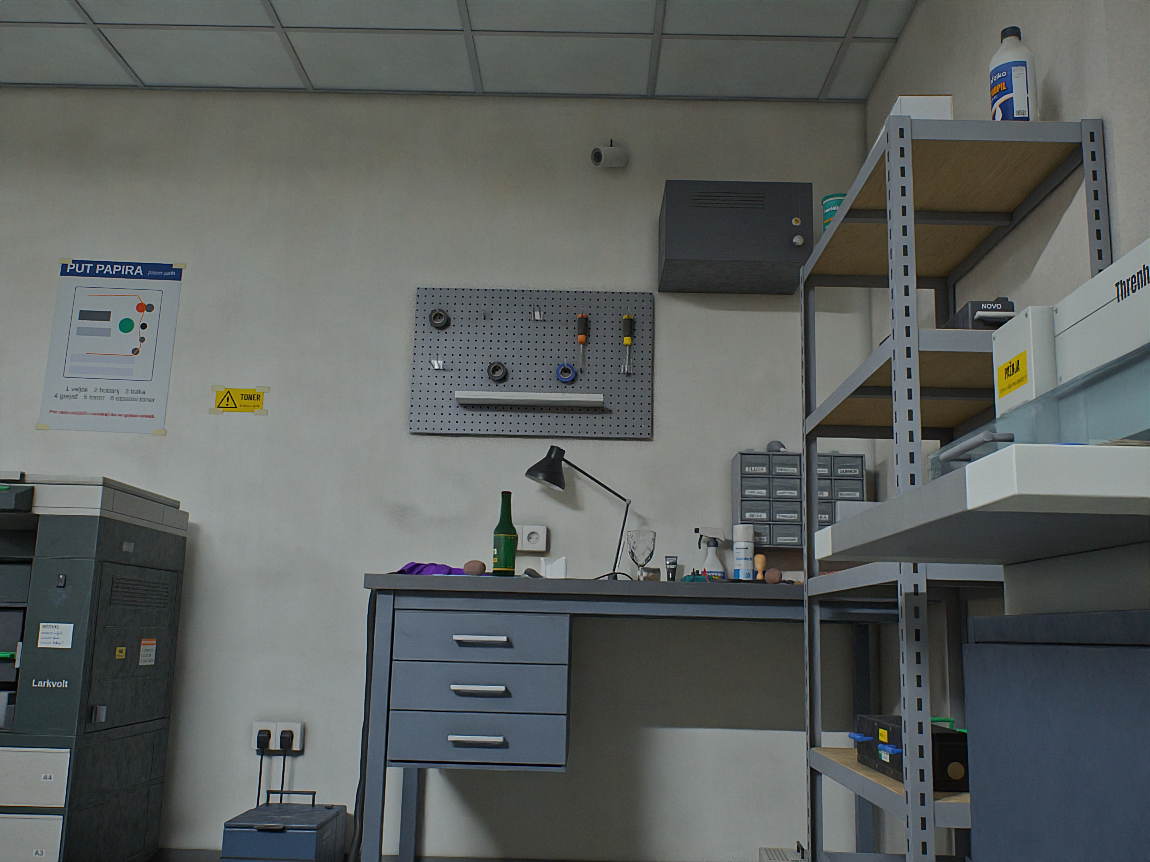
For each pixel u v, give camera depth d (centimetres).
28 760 275.9
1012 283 245.1
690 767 343.9
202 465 363.6
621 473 361.6
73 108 388.2
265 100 388.0
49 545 286.0
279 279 375.5
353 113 386.7
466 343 367.6
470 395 354.3
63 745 276.5
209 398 367.9
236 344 371.3
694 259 339.8
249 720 348.0
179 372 369.7
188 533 359.4
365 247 377.3
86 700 282.4
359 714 348.0
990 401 249.1
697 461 362.1
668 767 344.0
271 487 362.0
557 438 364.1
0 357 371.3
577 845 339.9
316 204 380.5
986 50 265.2
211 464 363.7
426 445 364.1
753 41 348.4
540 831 340.8
